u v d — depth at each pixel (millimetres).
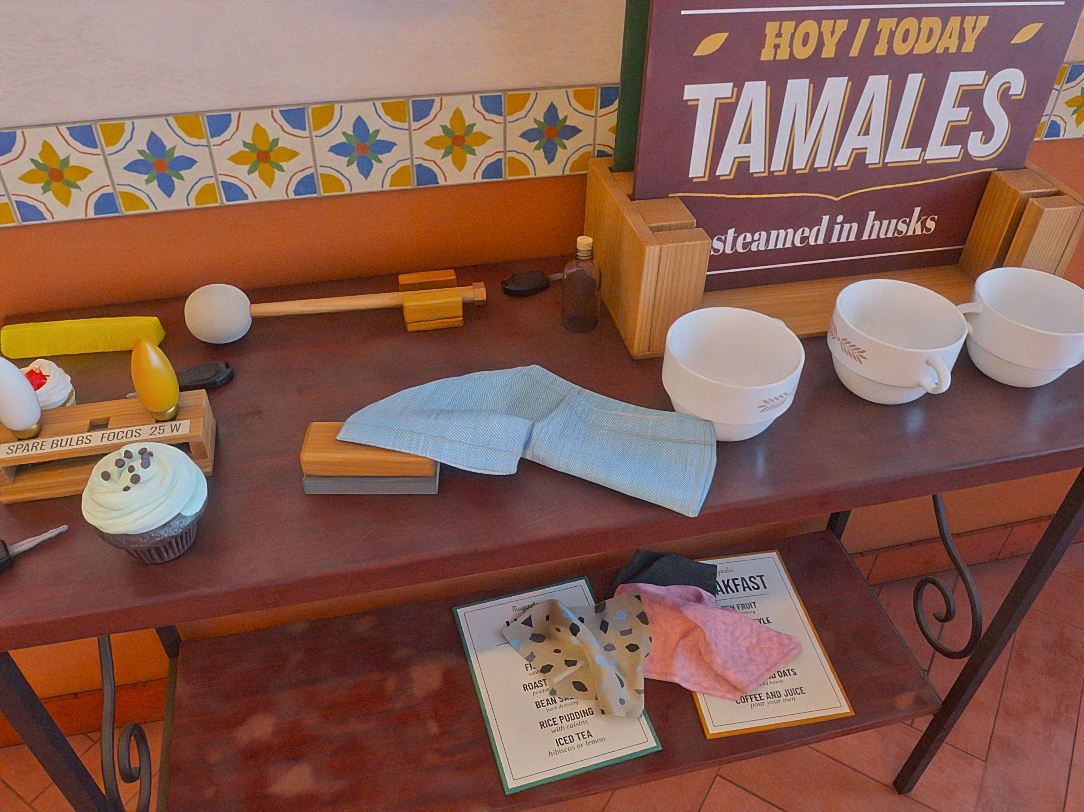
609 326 910
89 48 768
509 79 879
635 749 1134
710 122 820
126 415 717
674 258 797
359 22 810
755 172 868
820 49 798
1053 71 871
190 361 848
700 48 771
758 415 726
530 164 941
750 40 777
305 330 893
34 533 673
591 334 899
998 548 1685
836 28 788
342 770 1106
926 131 883
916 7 792
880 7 784
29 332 832
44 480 696
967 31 820
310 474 701
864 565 1604
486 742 1142
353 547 672
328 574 654
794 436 784
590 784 1100
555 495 720
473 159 922
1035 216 878
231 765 1106
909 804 1326
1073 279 1263
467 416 728
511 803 1079
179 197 872
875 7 783
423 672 1221
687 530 722
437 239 977
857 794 1338
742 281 953
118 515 603
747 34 772
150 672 1340
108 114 808
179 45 785
